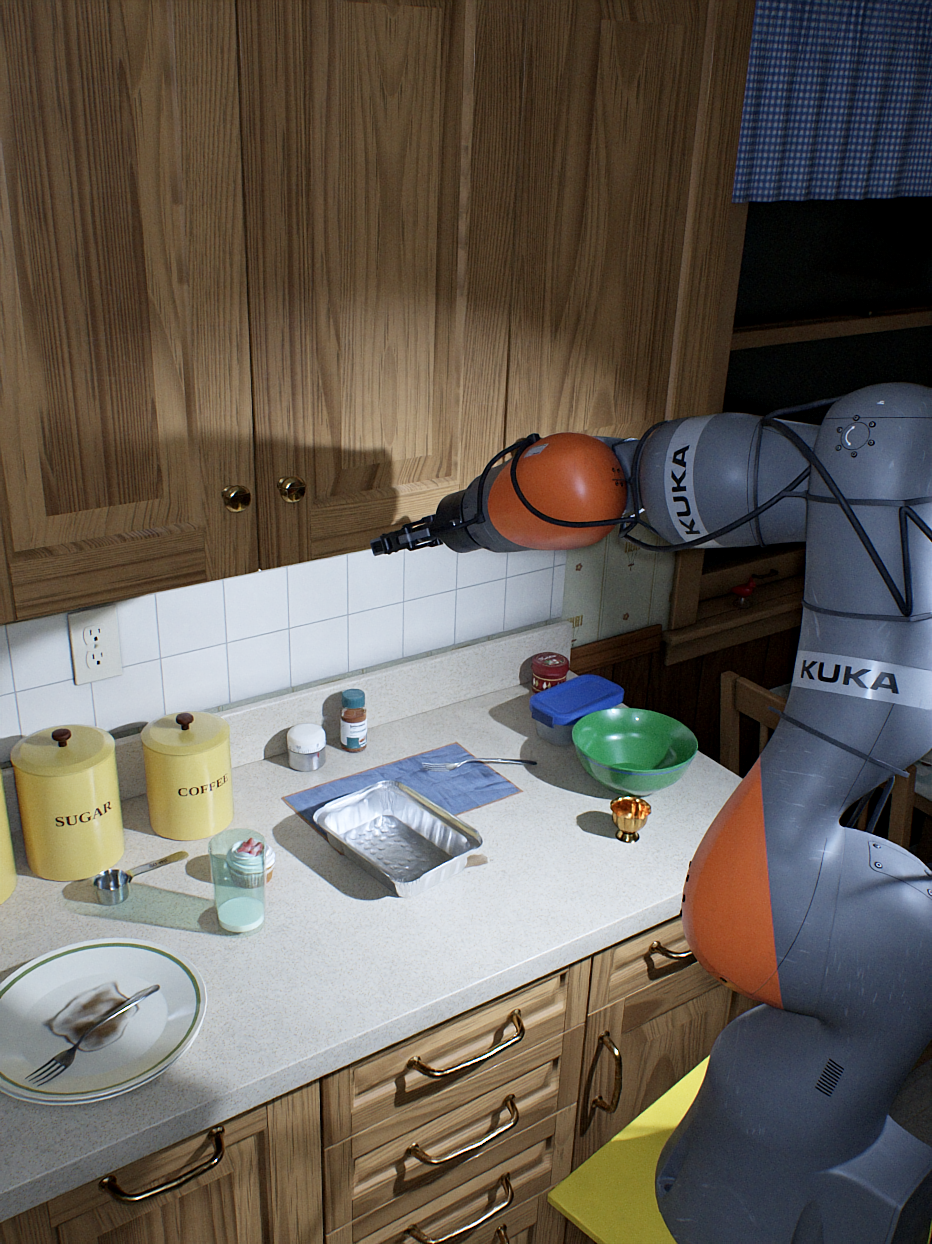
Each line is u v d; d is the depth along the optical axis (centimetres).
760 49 197.0
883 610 102.1
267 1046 139.7
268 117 129.8
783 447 115.5
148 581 142.3
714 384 226.7
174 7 120.4
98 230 124.4
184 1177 132.6
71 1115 129.6
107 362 130.0
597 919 162.7
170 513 141.3
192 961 152.4
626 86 154.5
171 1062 134.1
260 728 194.2
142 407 134.1
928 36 217.6
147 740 171.9
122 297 128.3
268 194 133.0
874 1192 108.6
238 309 136.0
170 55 122.0
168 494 140.0
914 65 217.9
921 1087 258.9
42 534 133.5
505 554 214.2
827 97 210.7
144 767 174.9
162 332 132.5
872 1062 105.5
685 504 118.1
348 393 148.3
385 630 205.2
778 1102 110.1
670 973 180.5
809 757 104.4
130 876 163.8
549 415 168.5
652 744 199.4
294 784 190.5
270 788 189.2
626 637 239.8
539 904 165.2
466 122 143.8
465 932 159.3
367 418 151.1
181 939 156.1
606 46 150.6
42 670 172.5
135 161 123.9
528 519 132.2
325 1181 153.1
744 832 106.0
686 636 245.5
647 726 200.0
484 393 159.8
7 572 132.3
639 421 177.8
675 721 197.1
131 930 157.4
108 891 160.6
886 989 101.0
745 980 105.5
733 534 118.3
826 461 102.8
